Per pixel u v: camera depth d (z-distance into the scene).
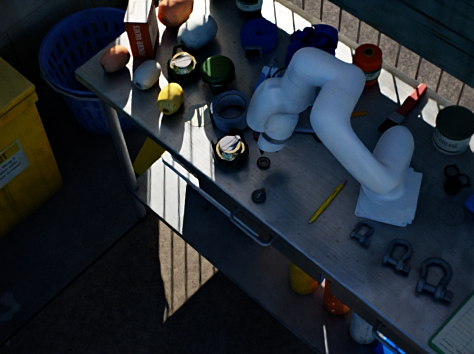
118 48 2.155
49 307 2.767
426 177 1.946
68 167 3.090
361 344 2.390
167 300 2.756
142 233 2.909
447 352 1.695
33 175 2.830
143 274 2.817
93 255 2.870
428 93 2.089
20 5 2.933
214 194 2.113
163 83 2.159
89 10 3.054
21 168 2.745
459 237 1.850
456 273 1.801
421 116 2.049
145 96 2.137
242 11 2.248
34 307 2.770
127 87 2.158
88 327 2.717
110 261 2.853
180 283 2.789
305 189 1.947
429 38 1.989
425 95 2.085
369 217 1.887
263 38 2.182
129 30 2.117
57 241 2.911
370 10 2.086
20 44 3.054
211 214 2.669
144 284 2.795
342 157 1.598
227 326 2.691
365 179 1.627
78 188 3.034
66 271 2.840
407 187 1.846
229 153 1.952
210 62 2.103
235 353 2.636
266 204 1.929
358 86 1.589
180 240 2.884
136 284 2.796
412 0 1.943
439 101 2.072
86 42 3.348
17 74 2.538
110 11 3.057
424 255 1.830
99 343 2.683
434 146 1.995
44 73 2.871
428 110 2.058
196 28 2.152
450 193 1.907
